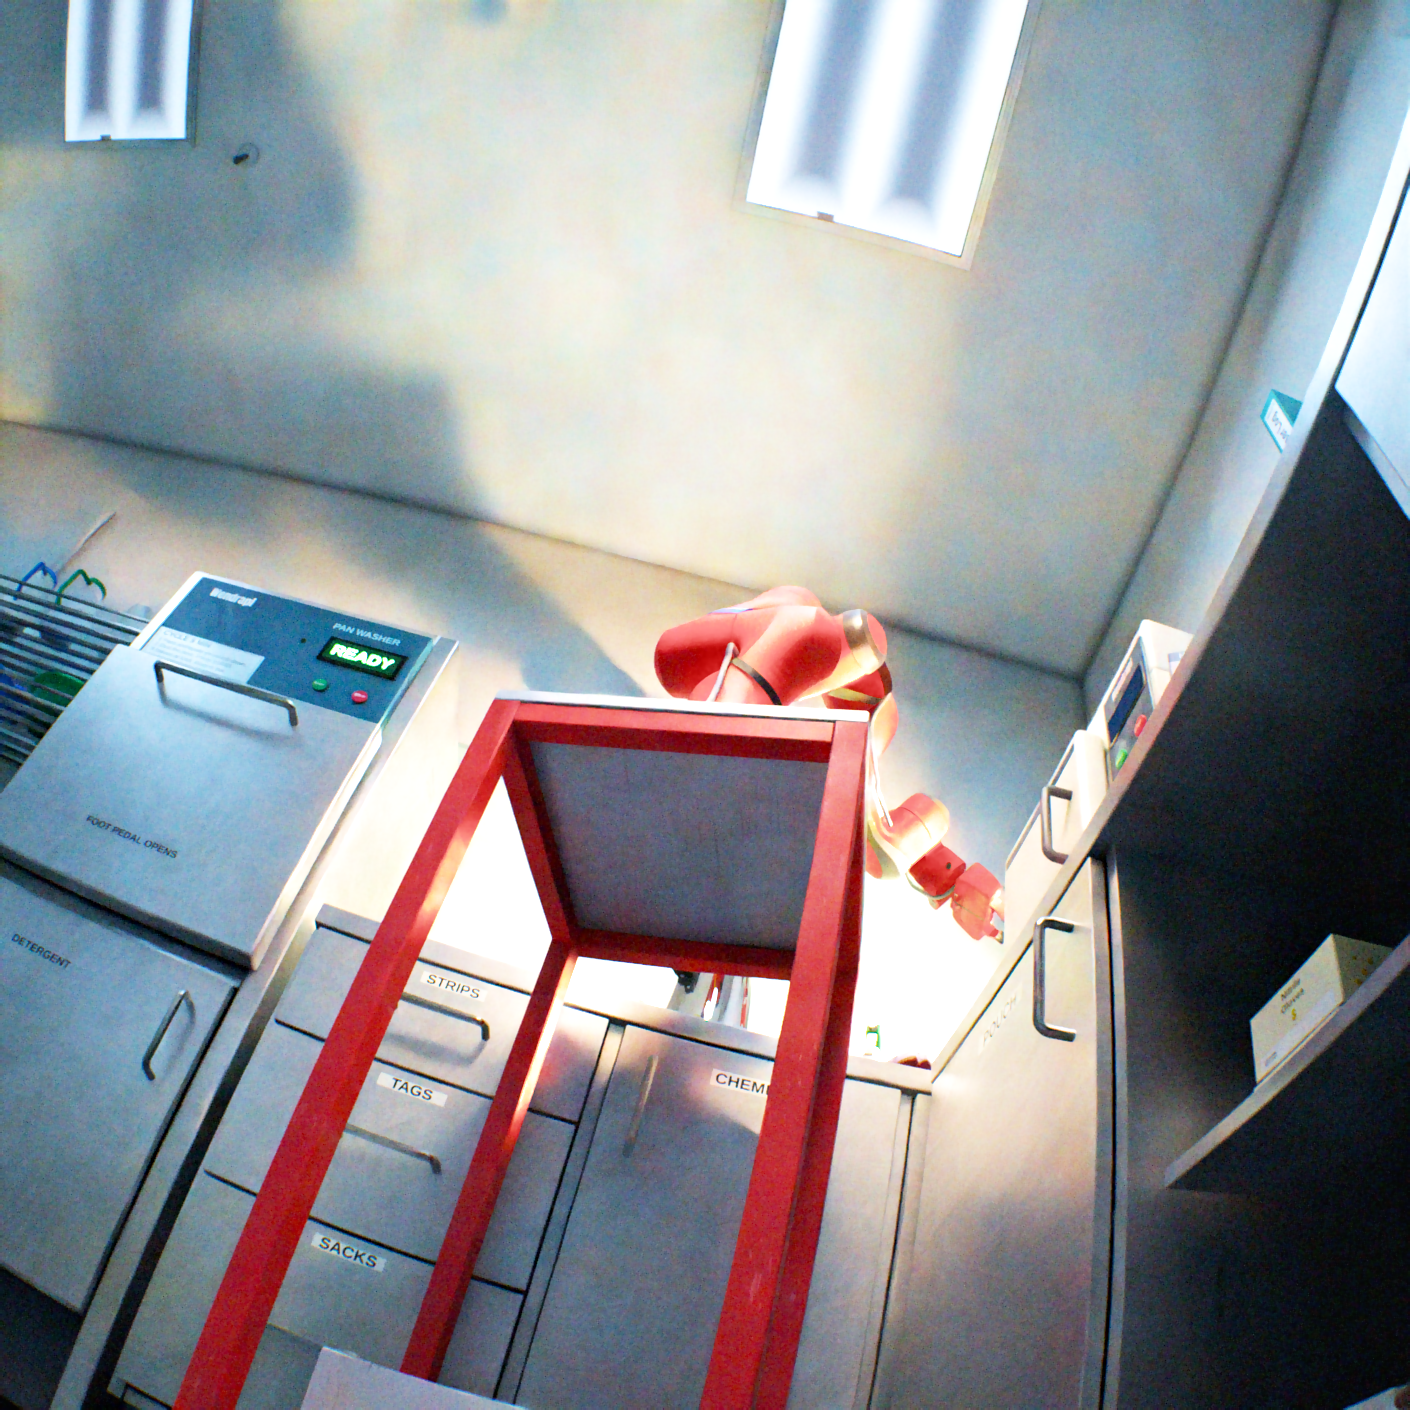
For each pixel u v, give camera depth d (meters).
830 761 0.971
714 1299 1.080
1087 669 3.047
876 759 1.808
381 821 1.715
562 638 2.817
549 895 1.232
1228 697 0.847
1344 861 0.936
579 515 3.074
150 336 2.911
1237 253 2.158
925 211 2.294
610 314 2.646
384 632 1.883
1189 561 2.379
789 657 1.342
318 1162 0.697
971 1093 1.131
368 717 1.723
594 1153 1.201
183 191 2.561
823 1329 1.066
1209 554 2.255
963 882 1.822
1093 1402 0.584
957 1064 1.227
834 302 2.509
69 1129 1.081
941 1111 1.225
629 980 2.082
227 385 2.990
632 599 2.989
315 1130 0.705
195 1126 1.158
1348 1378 0.565
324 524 3.023
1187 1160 0.677
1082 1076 0.832
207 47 2.246
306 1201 0.675
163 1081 1.175
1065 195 2.191
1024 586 2.919
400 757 1.741
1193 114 1.965
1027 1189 0.859
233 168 2.500
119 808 1.437
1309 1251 0.660
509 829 2.316
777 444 2.802
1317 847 0.932
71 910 1.341
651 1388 0.983
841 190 2.304
